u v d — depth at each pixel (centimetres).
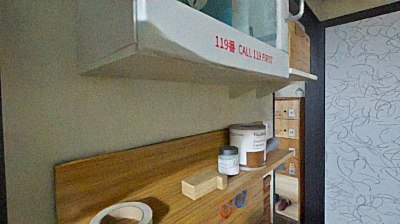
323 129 164.3
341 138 157.0
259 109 81.3
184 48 20.1
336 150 159.7
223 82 51.1
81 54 29.6
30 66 27.2
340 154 157.9
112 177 33.1
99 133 34.1
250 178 46.1
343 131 155.9
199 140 49.5
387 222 139.7
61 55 29.8
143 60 21.0
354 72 149.7
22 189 26.7
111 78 35.5
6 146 25.5
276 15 41.1
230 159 49.5
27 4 26.9
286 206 218.4
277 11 40.9
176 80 43.5
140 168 37.0
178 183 44.3
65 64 30.2
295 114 193.0
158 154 40.1
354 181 152.1
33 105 27.4
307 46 64.4
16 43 26.1
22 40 26.5
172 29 18.9
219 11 36.9
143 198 37.6
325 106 164.1
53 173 29.2
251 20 49.9
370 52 142.8
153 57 19.7
